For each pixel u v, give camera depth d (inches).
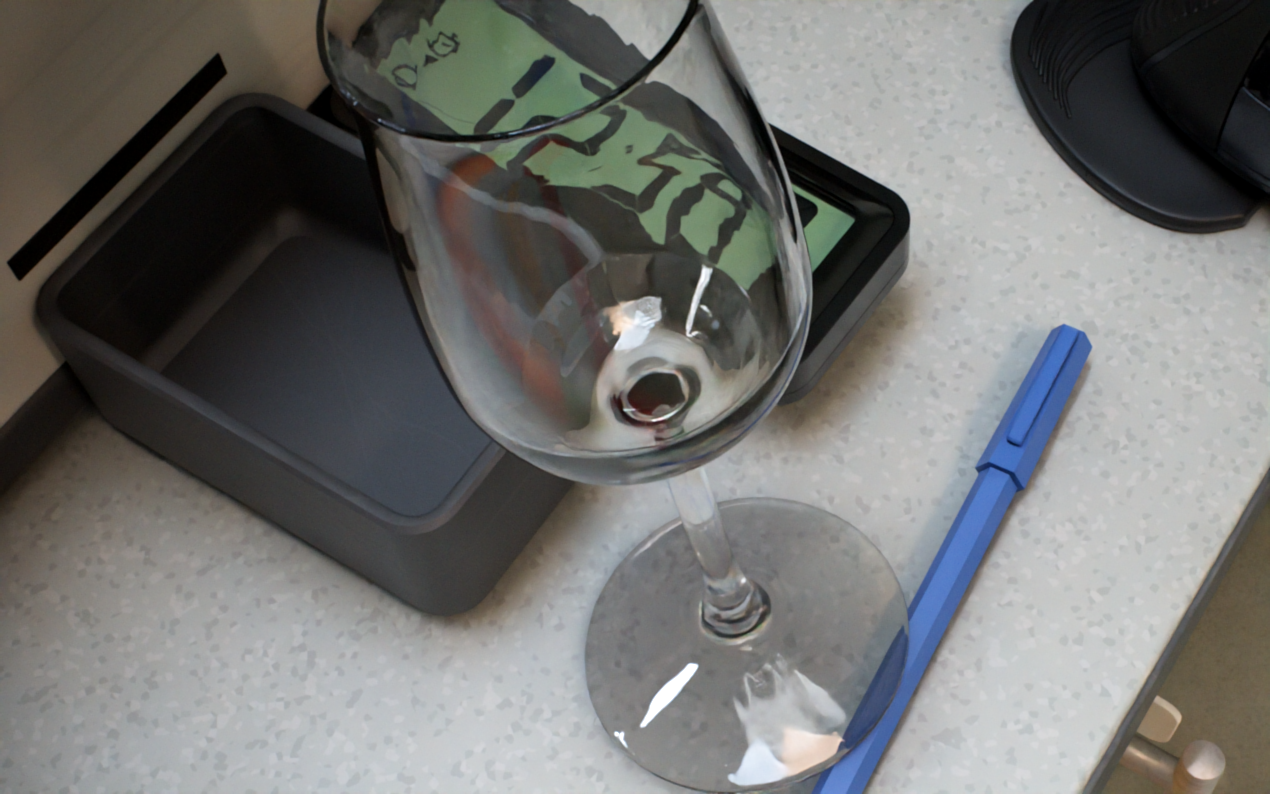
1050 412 15.86
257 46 15.84
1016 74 17.96
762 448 16.11
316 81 16.80
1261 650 46.92
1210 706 46.21
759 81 18.10
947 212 17.32
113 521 15.82
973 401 16.32
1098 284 16.91
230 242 16.55
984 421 16.22
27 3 13.36
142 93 14.86
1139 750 20.61
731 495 15.89
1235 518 15.77
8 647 15.26
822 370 15.69
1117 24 18.11
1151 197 17.14
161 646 15.25
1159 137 17.42
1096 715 14.89
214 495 15.93
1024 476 15.63
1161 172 17.25
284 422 15.95
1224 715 46.09
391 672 15.12
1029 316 16.75
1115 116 17.56
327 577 15.54
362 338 16.36
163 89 15.06
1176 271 16.97
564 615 15.36
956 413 16.26
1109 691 14.99
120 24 14.28
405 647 15.23
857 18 18.48
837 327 15.45
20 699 15.04
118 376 14.58
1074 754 14.74
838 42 18.33
